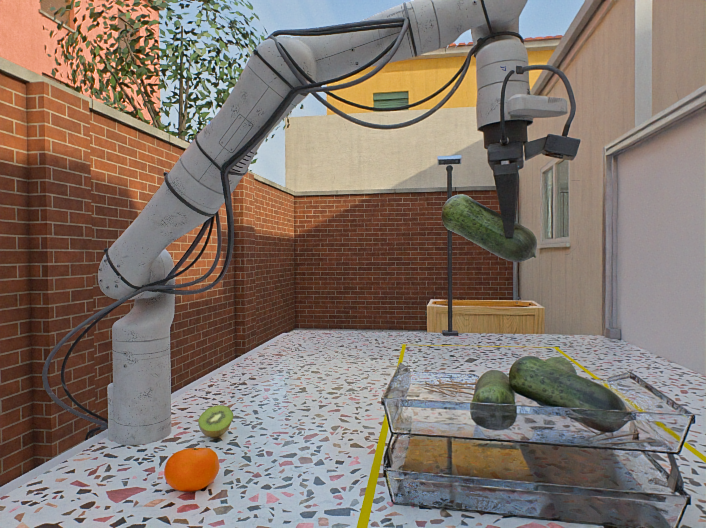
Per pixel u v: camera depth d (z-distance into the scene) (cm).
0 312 239.0
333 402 100.5
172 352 397.3
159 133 374.6
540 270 560.2
